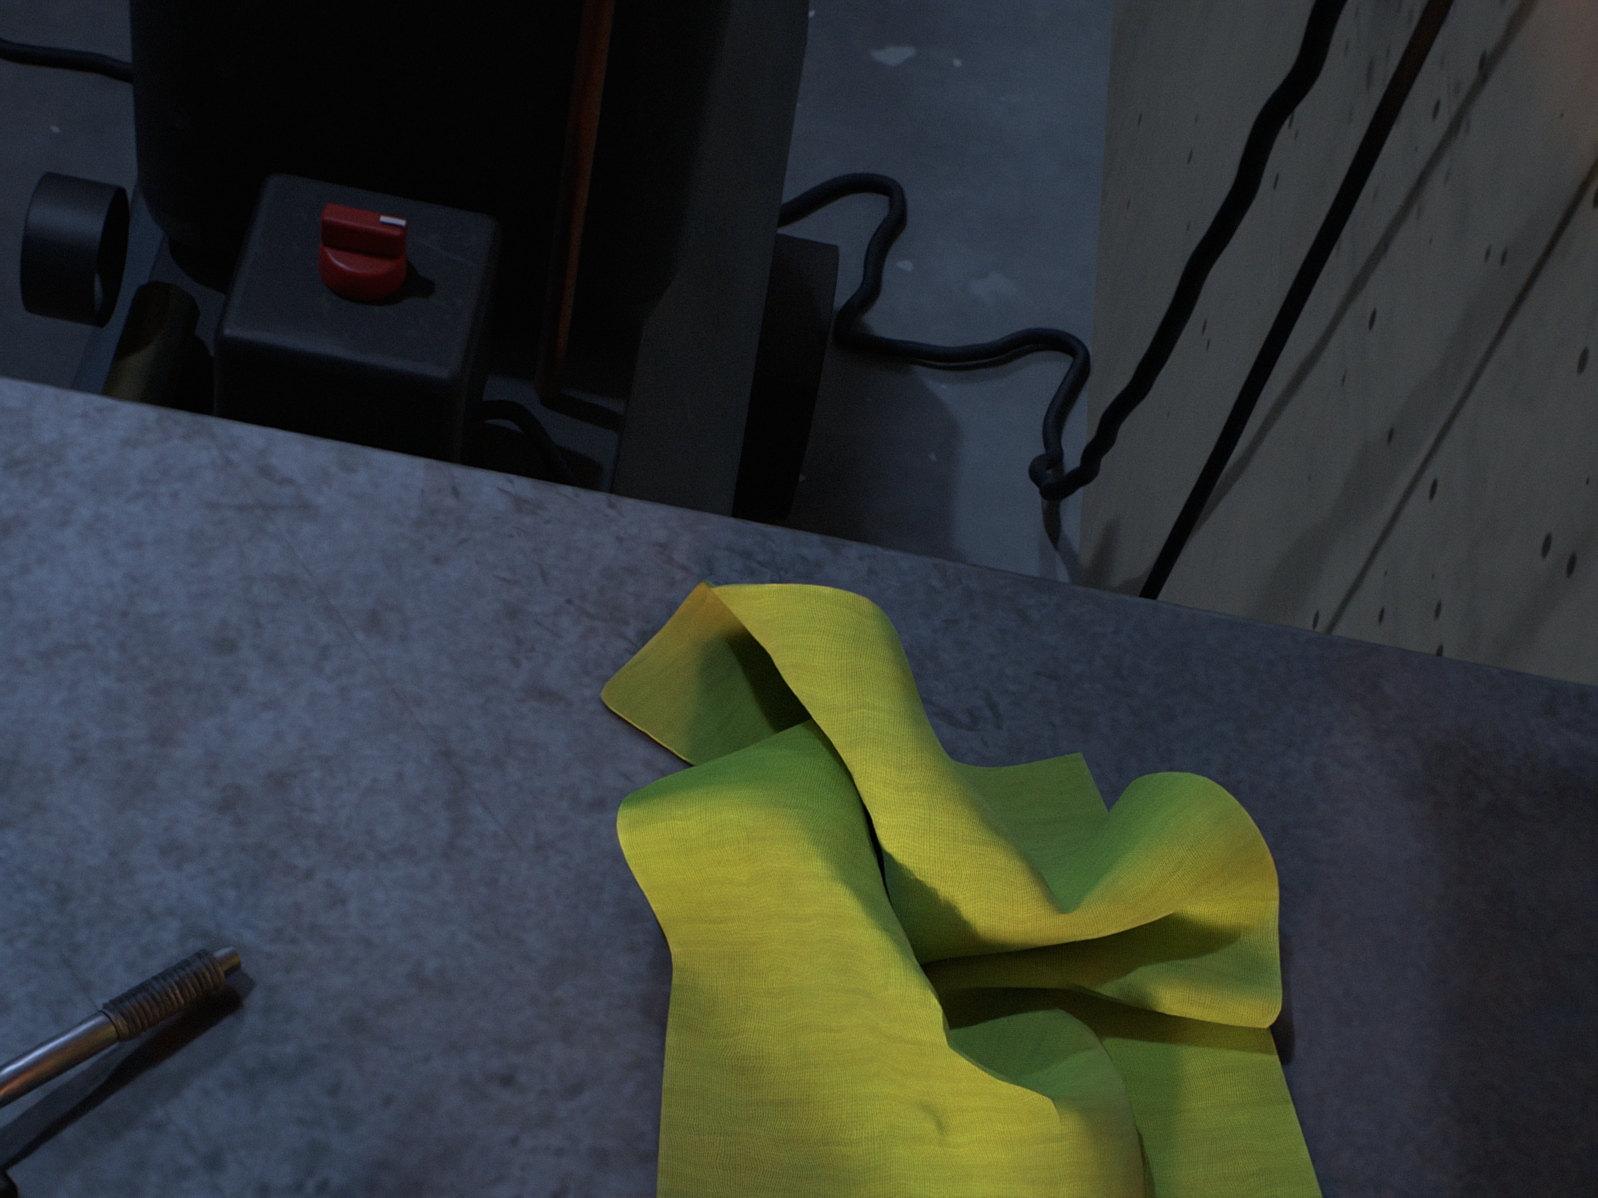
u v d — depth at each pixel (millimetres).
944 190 1673
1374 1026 513
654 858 480
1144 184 1538
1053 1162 451
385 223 838
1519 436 791
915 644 543
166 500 529
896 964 454
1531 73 843
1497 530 795
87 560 518
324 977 478
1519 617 762
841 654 474
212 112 905
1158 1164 485
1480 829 543
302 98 896
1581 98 790
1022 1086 449
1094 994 490
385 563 530
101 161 1561
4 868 479
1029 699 540
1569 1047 518
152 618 513
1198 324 1304
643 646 530
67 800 489
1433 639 838
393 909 488
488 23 863
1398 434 919
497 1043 478
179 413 541
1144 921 488
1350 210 807
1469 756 553
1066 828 522
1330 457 1005
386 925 486
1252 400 883
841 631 475
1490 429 819
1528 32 855
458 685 518
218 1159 455
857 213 1648
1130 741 539
